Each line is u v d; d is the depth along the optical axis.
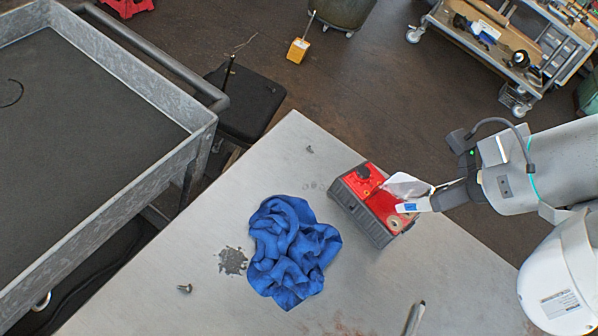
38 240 0.493
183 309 0.532
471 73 3.276
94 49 0.720
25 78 0.657
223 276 0.582
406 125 2.447
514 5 3.438
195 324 0.524
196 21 2.476
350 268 0.656
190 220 0.624
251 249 0.625
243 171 0.718
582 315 0.291
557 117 3.416
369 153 2.171
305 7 3.038
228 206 0.662
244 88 1.561
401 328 0.610
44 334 0.752
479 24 3.125
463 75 3.190
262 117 1.485
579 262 0.290
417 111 2.589
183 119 0.689
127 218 0.643
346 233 0.700
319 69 2.533
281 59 2.476
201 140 0.637
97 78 0.711
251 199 0.685
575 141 0.374
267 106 1.532
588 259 0.283
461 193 0.530
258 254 0.603
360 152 2.153
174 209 1.598
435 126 2.549
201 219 0.631
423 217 0.782
